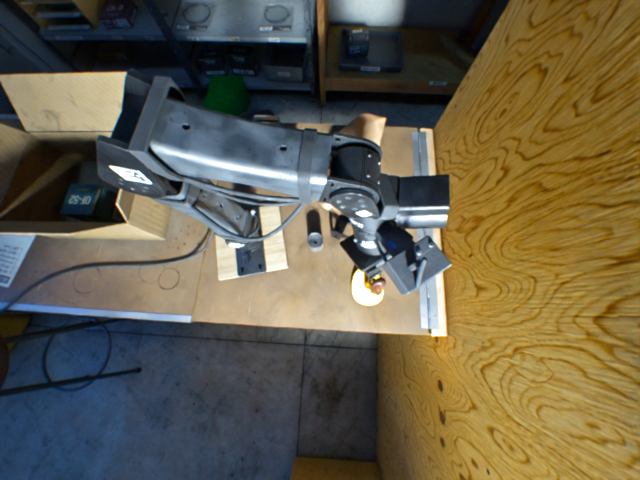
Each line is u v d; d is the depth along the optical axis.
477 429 0.465
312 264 0.644
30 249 0.664
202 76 1.887
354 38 1.589
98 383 1.417
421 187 0.284
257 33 1.511
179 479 1.288
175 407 1.380
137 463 1.308
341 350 1.451
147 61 1.938
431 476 0.644
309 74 1.736
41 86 0.551
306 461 1.240
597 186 0.274
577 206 0.296
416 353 0.806
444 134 0.679
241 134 0.233
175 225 0.677
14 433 1.350
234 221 0.456
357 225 0.340
